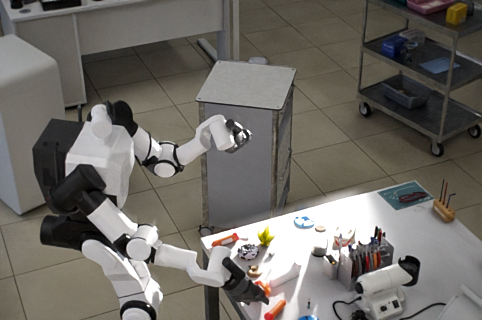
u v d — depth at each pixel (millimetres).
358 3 7167
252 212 4211
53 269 4174
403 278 2804
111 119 2830
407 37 5182
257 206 4181
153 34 5656
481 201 4652
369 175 4884
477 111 5187
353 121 5427
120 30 5538
